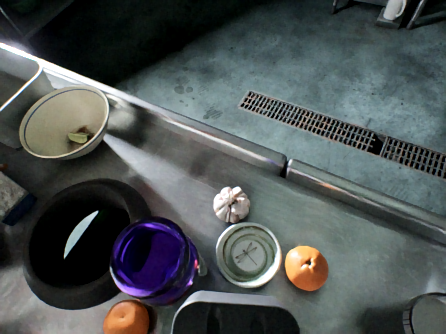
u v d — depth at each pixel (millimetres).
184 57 1988
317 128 1589
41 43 2257
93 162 571
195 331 107
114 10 2362
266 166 507
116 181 527
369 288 410
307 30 1979
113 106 636
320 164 1479
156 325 417
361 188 446
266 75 1820
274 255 432
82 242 721
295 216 472
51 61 2135
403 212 423
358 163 1458
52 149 564
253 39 1997
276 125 1627
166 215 499
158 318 422
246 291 426
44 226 498
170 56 2010
